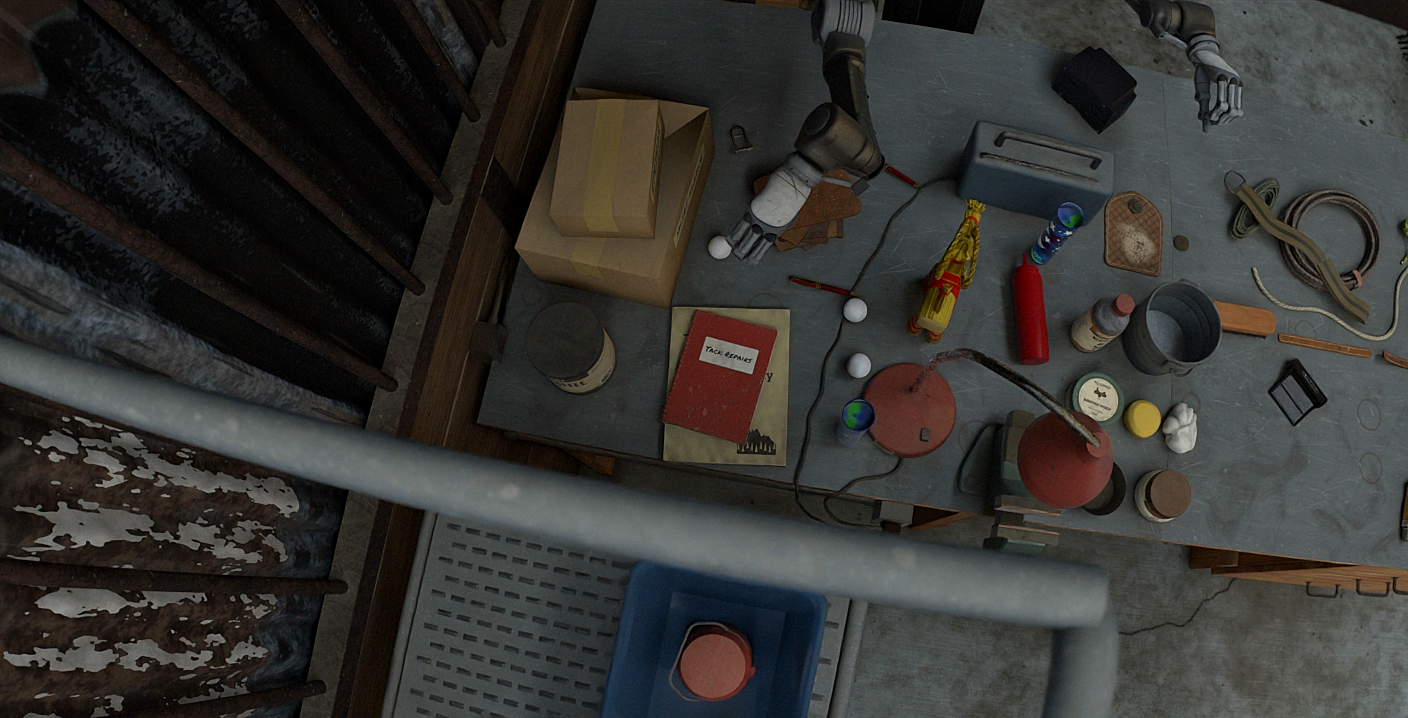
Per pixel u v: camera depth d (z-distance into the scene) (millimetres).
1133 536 1254
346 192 1085
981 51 1550
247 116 857
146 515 791
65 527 656
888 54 1571
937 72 1546
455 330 1368
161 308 782
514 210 1529
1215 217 1391
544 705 993
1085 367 1345
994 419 1341
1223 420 1283
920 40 1573
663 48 1634
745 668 840
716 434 1364
